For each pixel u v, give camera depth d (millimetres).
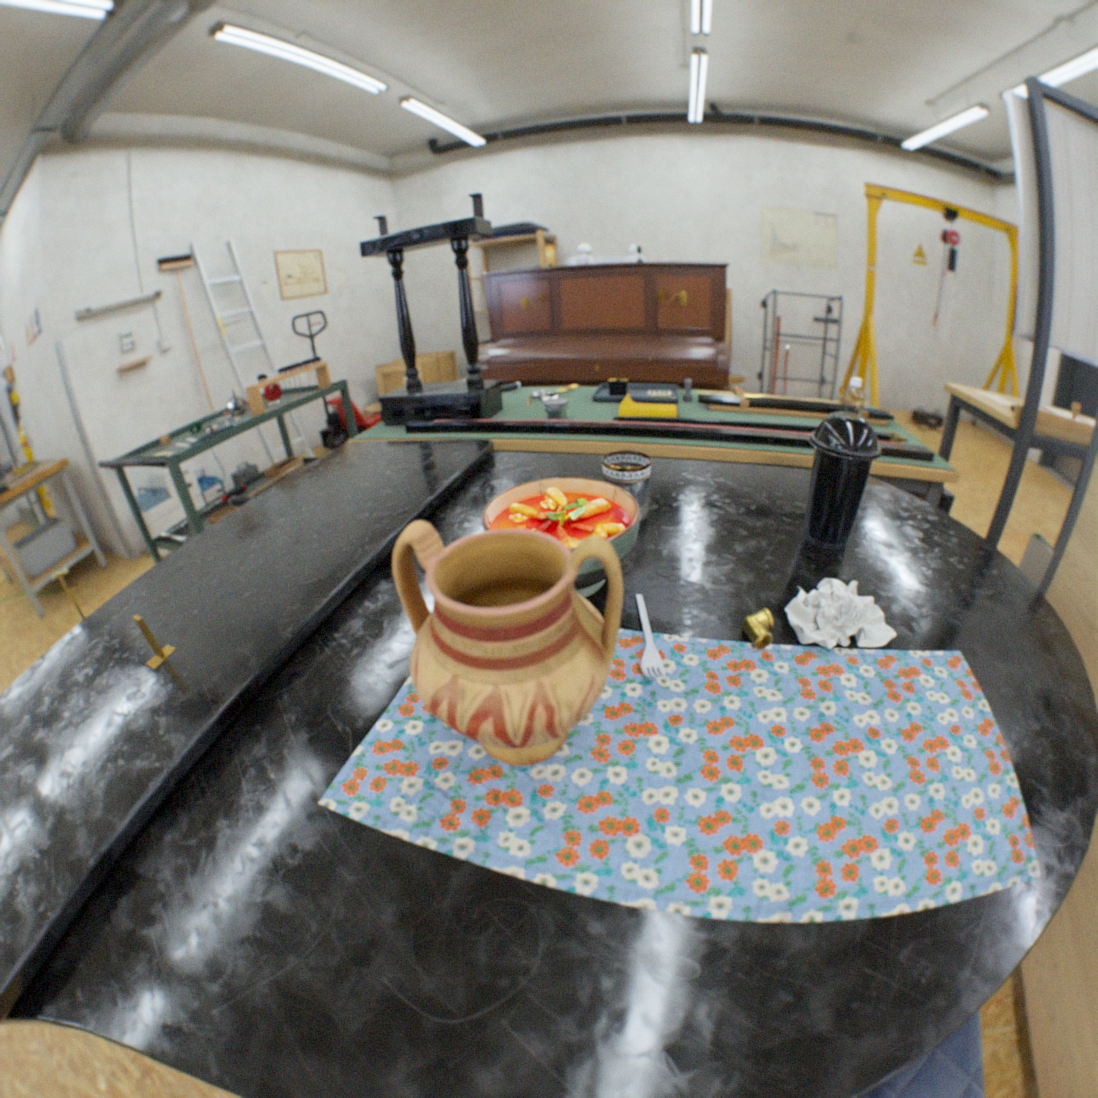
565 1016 175
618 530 505
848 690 367
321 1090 114
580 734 372
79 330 1736
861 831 246
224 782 325
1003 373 2838
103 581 2110
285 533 698
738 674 410
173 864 243
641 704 395
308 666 464
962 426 3507
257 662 429
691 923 221
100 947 150
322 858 273
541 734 275
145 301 2141
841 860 231
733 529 652
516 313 2676
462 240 1055
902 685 355
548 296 2567
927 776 265
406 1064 143
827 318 3471
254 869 257
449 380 4921
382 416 1250
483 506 785
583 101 3172
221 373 2894
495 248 4532
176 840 264
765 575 545
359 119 2992
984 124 1575
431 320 5169
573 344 2502
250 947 199
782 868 240
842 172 3047
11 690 350
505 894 254
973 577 472
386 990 189
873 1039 107
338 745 371
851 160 2942
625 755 349
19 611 1817
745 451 919
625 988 188
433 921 236
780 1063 118
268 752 360
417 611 342
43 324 1583
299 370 1394
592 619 319
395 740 376
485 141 3665
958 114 1465
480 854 281
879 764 291
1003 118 1321
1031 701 280
